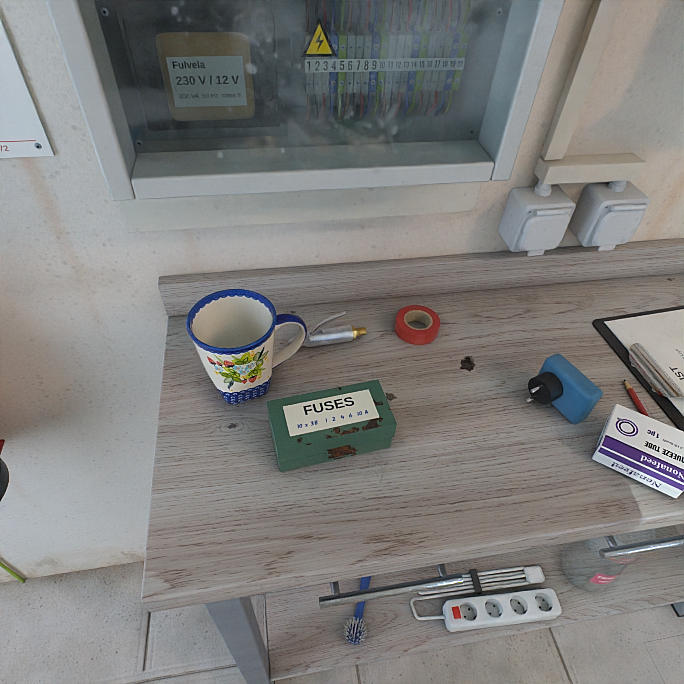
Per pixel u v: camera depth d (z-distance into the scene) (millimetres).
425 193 571
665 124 644
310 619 1104
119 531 1200
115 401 854
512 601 1133
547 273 778
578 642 1253
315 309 735
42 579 1303
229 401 600
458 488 548
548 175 635
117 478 1030
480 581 1163
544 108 600
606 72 581
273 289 707
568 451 586
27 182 560
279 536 504
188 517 513
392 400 626
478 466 567
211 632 1235
